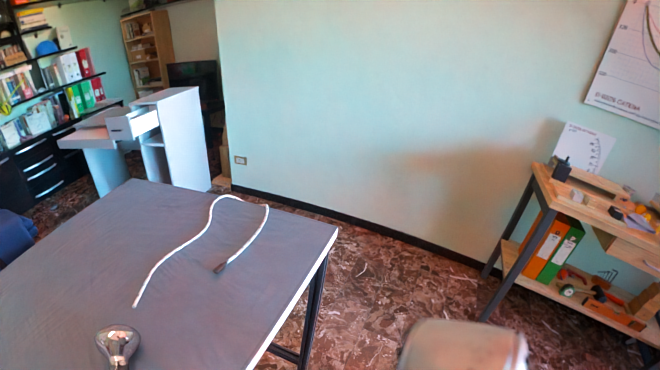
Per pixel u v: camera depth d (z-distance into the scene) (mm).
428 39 1089
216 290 613
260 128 2019
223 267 643
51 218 2611
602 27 606
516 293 1560
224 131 2440
